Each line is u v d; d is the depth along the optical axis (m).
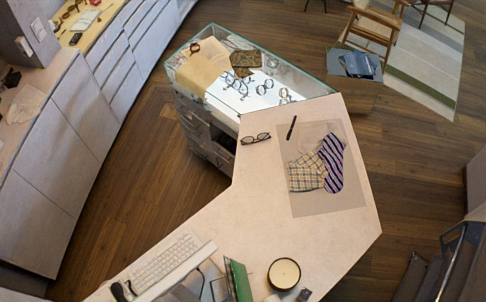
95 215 2.250
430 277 1.646
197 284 1.139
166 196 2.330
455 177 2.354
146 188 2.362
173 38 3.168
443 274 1.509
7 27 1.408
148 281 1.117
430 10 3.505
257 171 1.367
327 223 1.250
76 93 1.875
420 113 2.675
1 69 1.721
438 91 2.803
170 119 2.664
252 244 1.215
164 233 2.192
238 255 1.195
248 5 3.422
